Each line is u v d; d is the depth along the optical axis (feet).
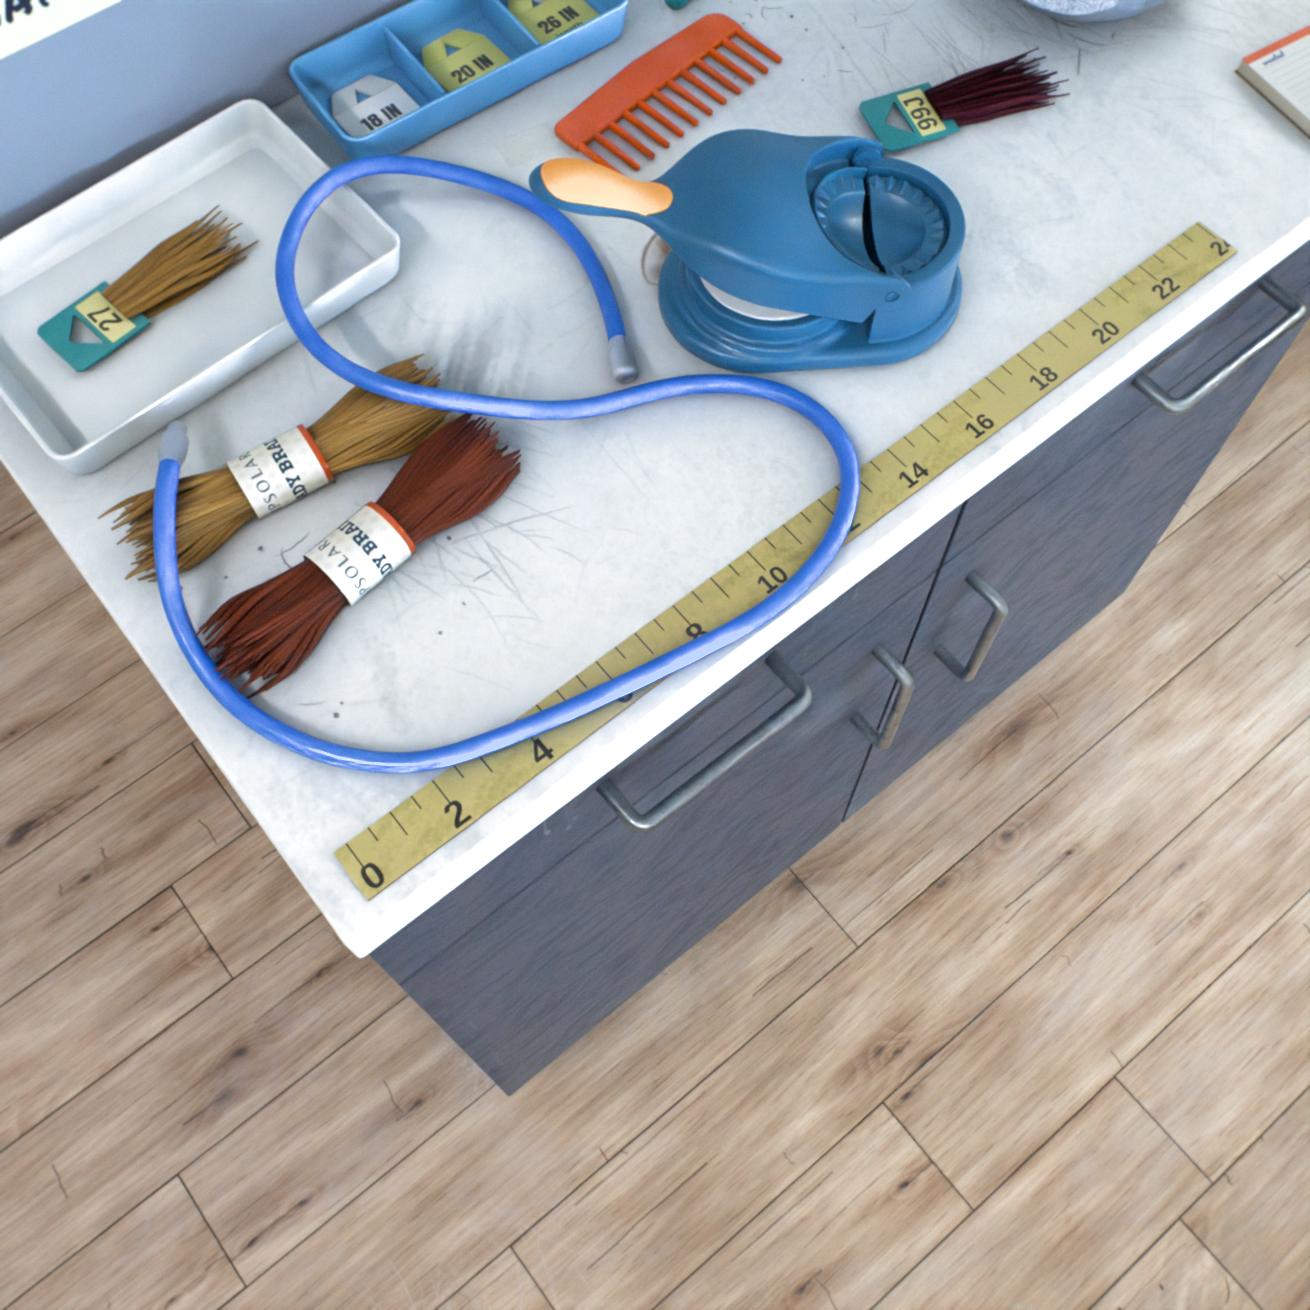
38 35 2.305
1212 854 4.904
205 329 2.483
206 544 2.250
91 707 5.209
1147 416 3.172
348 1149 4.502
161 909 4.864
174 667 2.201
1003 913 4.819
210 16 2.495
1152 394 2.816
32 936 4.825
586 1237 4.376
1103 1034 4.634
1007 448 2.369
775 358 2.403
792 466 2.355
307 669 2.197
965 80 2.707
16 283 2.532
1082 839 4.934
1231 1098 4.538
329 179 2.487
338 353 2.321
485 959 2.834
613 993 4.144
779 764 3.317
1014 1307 4.275
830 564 2.269
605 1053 4.627
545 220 2.580
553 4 2.824
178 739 5.147
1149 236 2.569
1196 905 4.824
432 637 2.219
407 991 2.625
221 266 2.519
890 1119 4.524
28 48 2.312
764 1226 4.386
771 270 2.213
